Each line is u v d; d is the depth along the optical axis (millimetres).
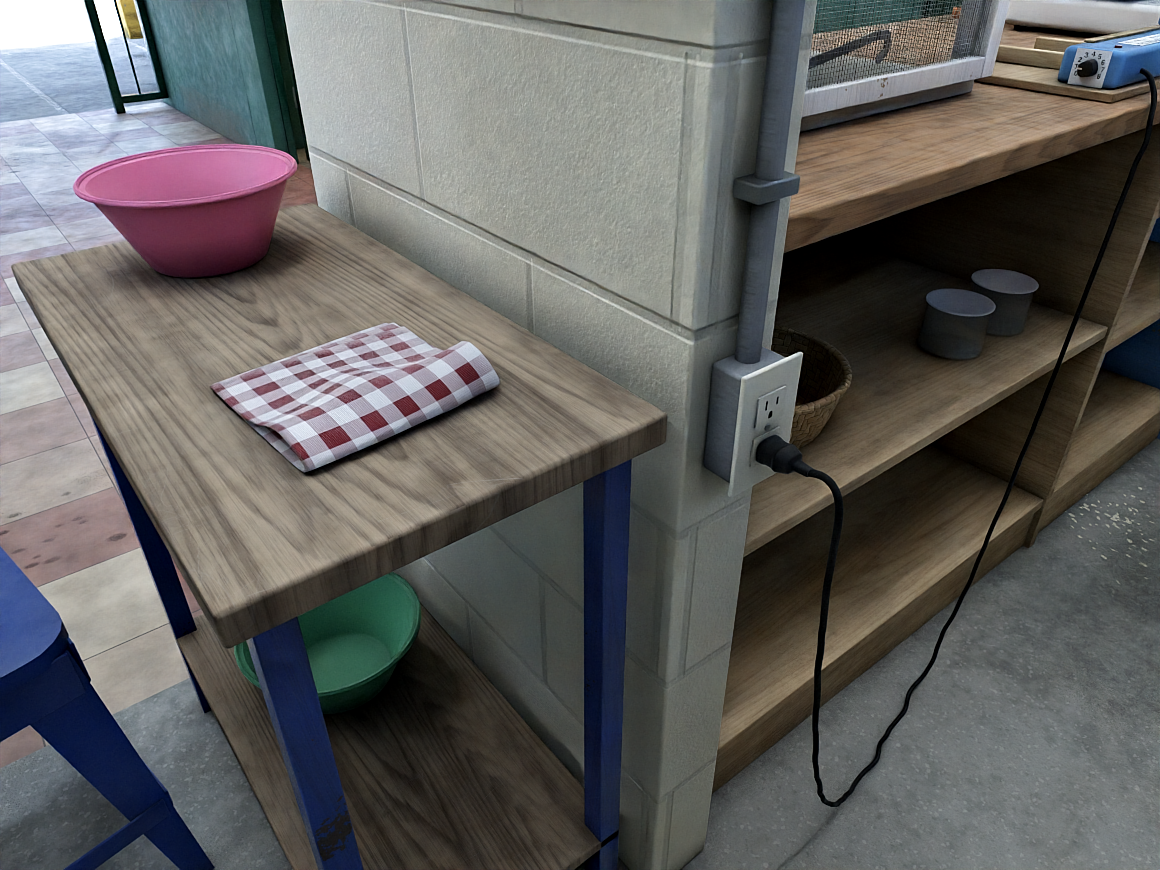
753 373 644
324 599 527
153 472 601
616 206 664
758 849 1131
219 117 4424
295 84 3819
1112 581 1567
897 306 1459
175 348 765
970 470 1663
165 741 1279
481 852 955
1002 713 1317
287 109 3866
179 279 902
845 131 949
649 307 674
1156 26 1220
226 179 990
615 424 653
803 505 987
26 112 4981
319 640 1218
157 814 1019
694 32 542
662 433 673
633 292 684
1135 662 1403
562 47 650
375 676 1046
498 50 716
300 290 876
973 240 1520
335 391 652
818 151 877
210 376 720
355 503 570
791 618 1326
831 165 832
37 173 3890
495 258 839
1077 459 1694
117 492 1813
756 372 645
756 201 586
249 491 582
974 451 1667
